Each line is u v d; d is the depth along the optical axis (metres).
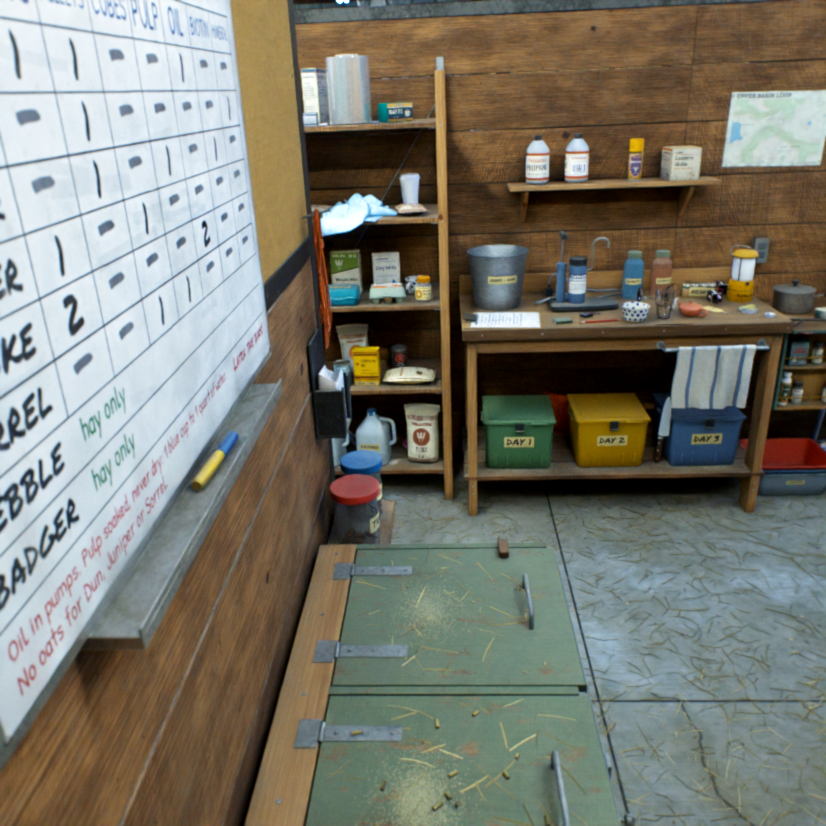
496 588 1.594
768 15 3.070
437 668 1.381
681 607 2.757
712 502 3.429
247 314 1.160
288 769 1.186
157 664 0.829
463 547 1.741
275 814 1.113
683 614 2.720
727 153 3.282
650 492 3.534
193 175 0.924
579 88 3.205
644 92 3.201
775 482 3.420
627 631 2.648
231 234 1.083
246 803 1.164
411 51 3.177
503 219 3.435
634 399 3.450
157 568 0.730
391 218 3.064
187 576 0.929
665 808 1.999
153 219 0.795
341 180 3.396
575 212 3.409
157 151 0.810
